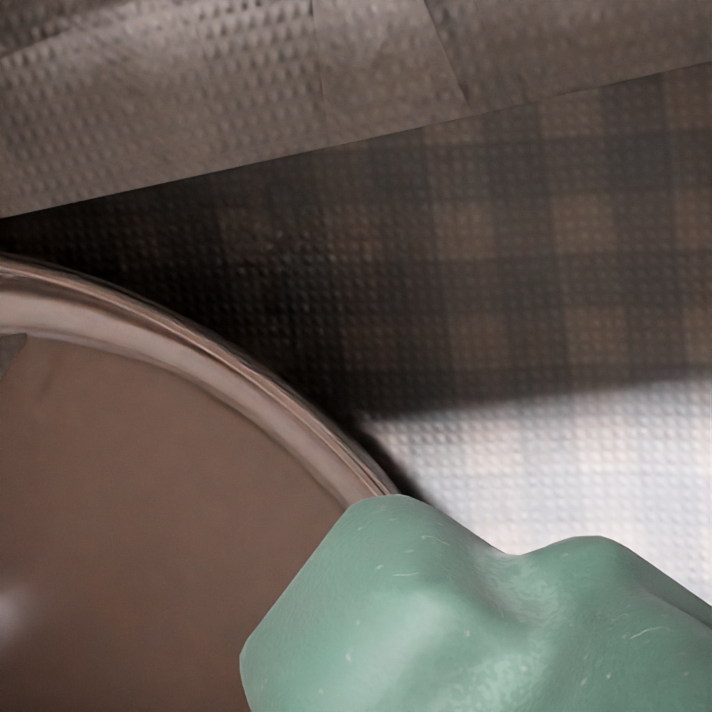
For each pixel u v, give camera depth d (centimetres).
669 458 25.0
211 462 27.1
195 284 26.4
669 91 23.1
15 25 13.1
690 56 12.3
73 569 28.4
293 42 12.8
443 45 12.6
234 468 27.0
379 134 13.3
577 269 24.5
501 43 12.5
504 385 25.3
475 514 26.2
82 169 14.1
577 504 25.7
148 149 13.8
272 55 12.9
